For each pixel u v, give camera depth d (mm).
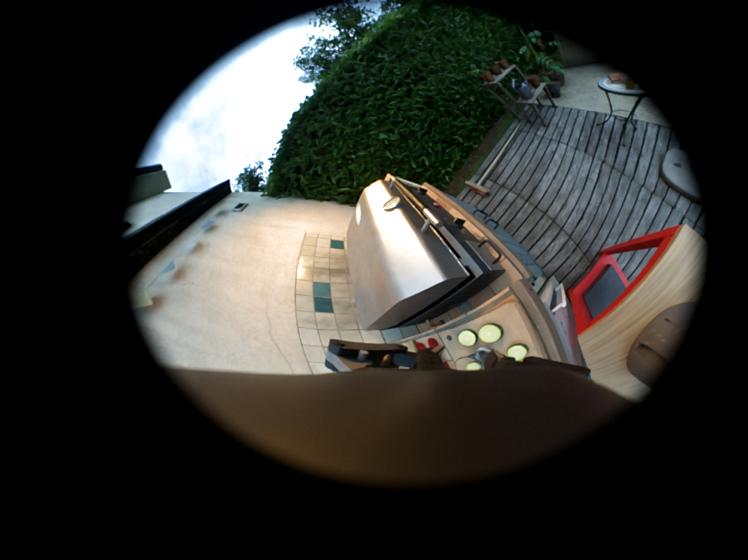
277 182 836
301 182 1016
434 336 314
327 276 687
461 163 1443
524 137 696
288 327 342
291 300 469
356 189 1364
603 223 246
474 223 513
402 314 348
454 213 600
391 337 565
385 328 472
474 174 1343
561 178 535
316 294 566
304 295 520
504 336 162
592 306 180
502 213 1074
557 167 529
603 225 247
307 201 1169
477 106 732
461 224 473
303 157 821
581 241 454
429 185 768
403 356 71
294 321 391
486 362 74
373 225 430
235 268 285
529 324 138
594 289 211
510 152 915
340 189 1273
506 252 398
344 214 1296
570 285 488
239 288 248
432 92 521
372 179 1322
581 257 456
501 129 907
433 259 278
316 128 592
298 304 461
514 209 978
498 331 169
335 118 605
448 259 293
